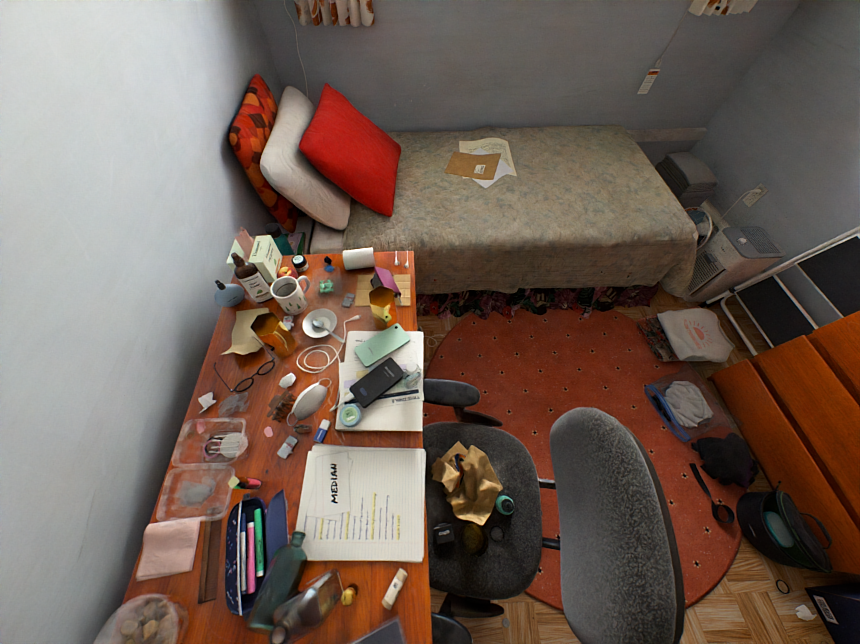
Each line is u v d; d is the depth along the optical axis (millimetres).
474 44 1621
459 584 864
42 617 557
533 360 1659
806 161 1525
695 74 1773
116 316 717
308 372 853
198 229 1009
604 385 1583
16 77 548
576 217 1494
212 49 1120
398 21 1533
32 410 553
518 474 996
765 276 1560
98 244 682
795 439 1215
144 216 804
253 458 742
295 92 1456
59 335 600
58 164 609
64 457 601
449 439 1055
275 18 1508
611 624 529
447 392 996
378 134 1592
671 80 1795
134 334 762
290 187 1257
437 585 870
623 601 522
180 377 908
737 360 1650
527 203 1550
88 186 665
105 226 699
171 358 876
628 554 541
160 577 630
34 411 556
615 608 531
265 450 751
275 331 774
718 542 1244
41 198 579
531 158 1745
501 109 1898
